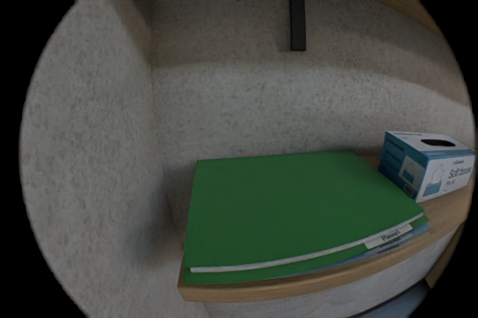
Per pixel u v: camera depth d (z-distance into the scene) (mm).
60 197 102
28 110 67
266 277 142
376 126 368
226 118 343
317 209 214
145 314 188
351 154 353
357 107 350
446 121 377
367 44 303
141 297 197
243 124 349
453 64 309
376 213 195
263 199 236
